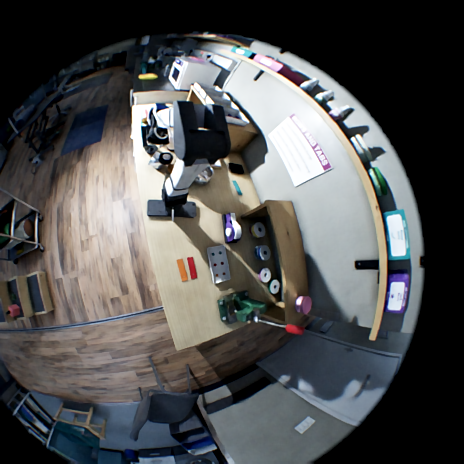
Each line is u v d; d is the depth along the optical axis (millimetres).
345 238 306
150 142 430
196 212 602
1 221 426
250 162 649
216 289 613
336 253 356
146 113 549
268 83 214
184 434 865
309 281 507
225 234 616
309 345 1420
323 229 394
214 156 223
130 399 1157
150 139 422
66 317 1061
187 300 581
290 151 392
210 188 623
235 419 793
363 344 689
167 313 560
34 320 920
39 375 799
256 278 667
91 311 1143
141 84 416
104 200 1200
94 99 1023
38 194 955
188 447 783
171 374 1304
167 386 1283
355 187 202
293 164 412
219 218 628
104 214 1202
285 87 170
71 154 1058
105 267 1198
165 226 569
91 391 1035
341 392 410
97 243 1183
